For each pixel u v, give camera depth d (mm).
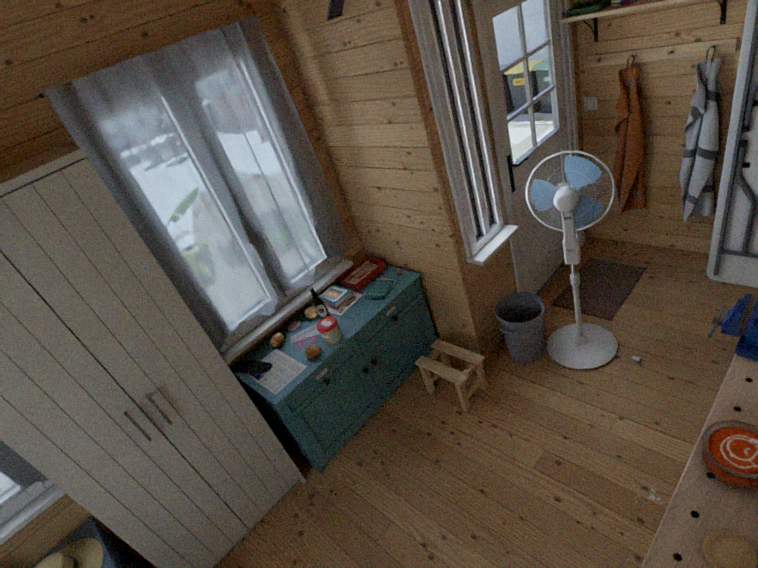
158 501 1937
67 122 1691
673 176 2939
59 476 1643
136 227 1933
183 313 1833
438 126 2112
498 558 1953
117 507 1818
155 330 1770
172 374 1857
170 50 1872
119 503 1820
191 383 1923
